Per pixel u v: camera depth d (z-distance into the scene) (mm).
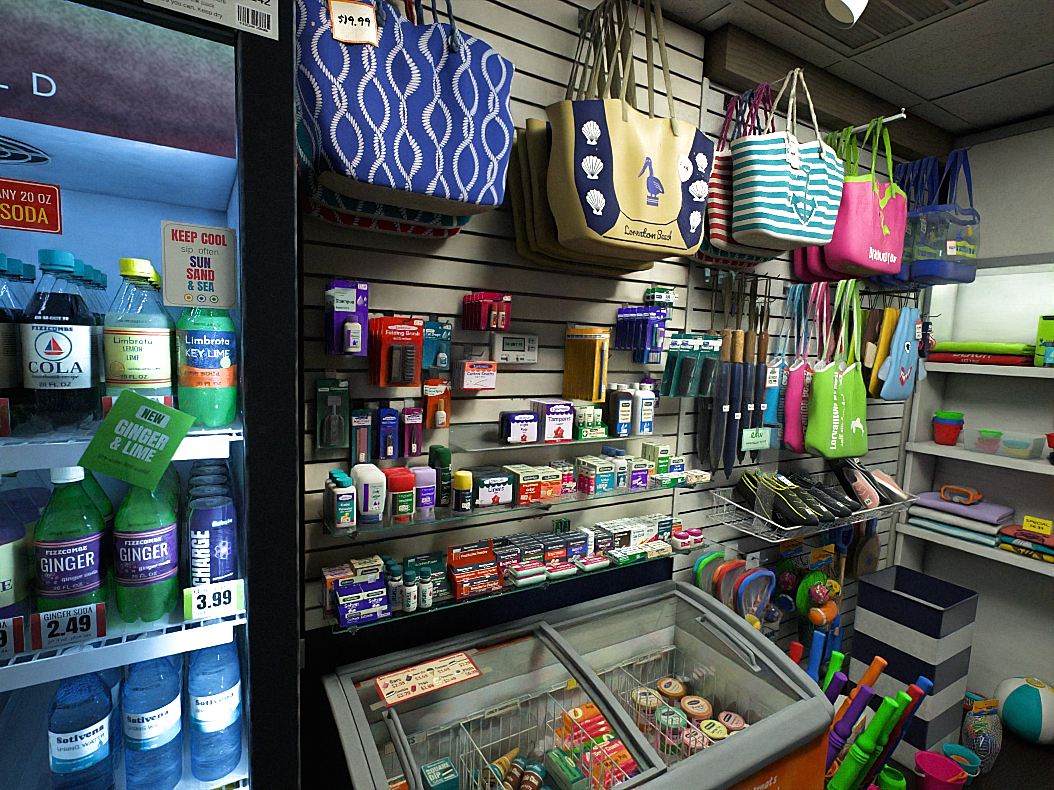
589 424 1698
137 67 608
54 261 675
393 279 1416
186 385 753
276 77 649
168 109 627
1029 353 2581
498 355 1568
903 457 2894
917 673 2326
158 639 740
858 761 1658
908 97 2297
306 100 1055
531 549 1583
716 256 1870
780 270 2214
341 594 1301
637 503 1953
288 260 678
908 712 1709
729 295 2013
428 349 1449
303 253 1300
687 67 1842
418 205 1251
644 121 1408
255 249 658
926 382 2857
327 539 1405
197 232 635
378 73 1080
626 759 1562
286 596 722
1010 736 2597
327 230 1321
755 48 1883
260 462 687
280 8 643
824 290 2128
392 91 1101
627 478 1723
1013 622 2744
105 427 670
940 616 2254
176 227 624
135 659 729
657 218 1431
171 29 621
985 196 2552
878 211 2052
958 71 2080
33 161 838
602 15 1649
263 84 643
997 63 2013
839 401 2009
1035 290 2644
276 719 733
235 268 658
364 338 1289
